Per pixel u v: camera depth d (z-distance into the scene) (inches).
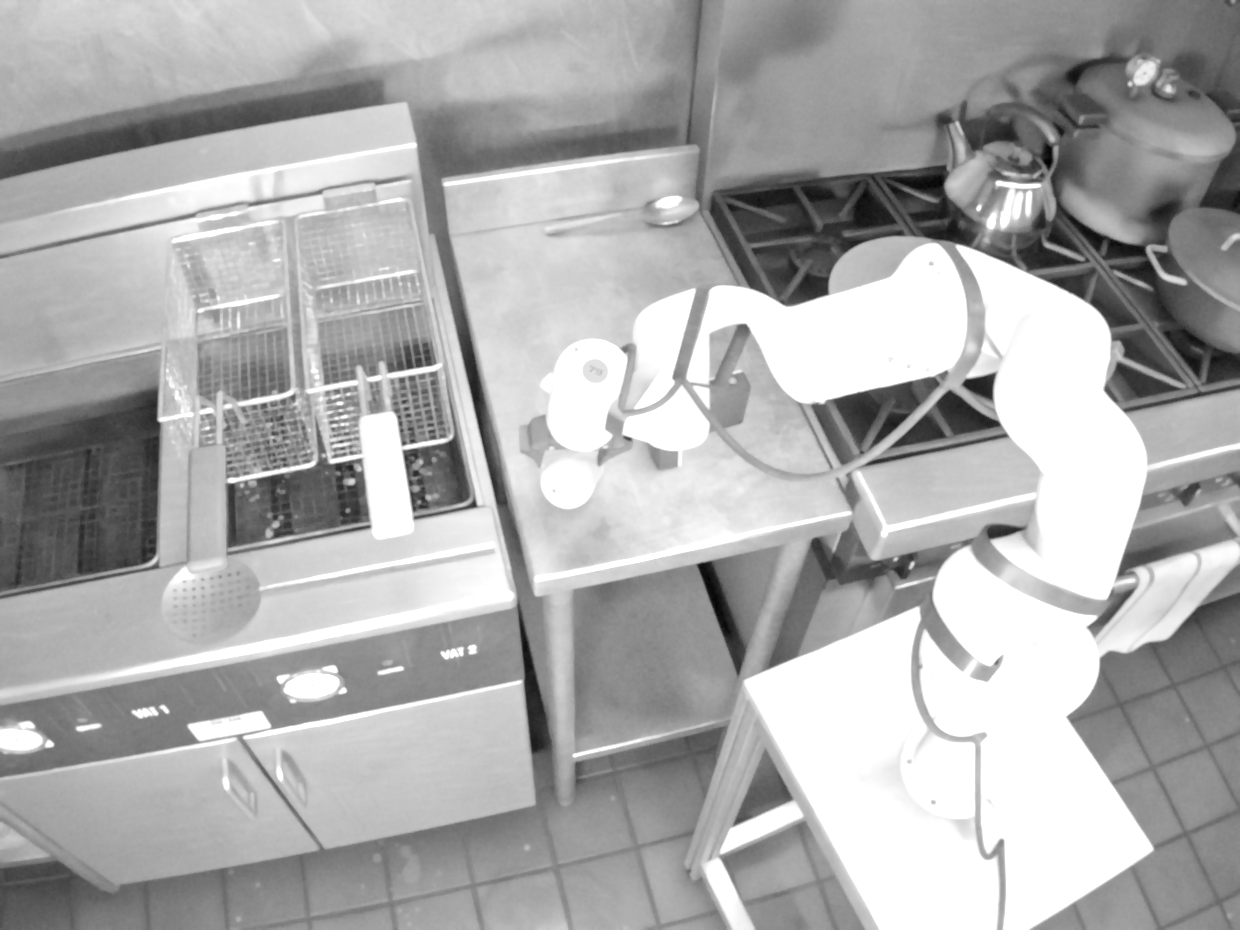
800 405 54.47
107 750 48.16
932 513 47.84
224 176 48.27
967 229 60.12
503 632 48.25
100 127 52.85
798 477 32.75
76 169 49.00
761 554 66.28
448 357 54.01
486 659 50.00
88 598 44.07
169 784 52.88
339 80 55.14
